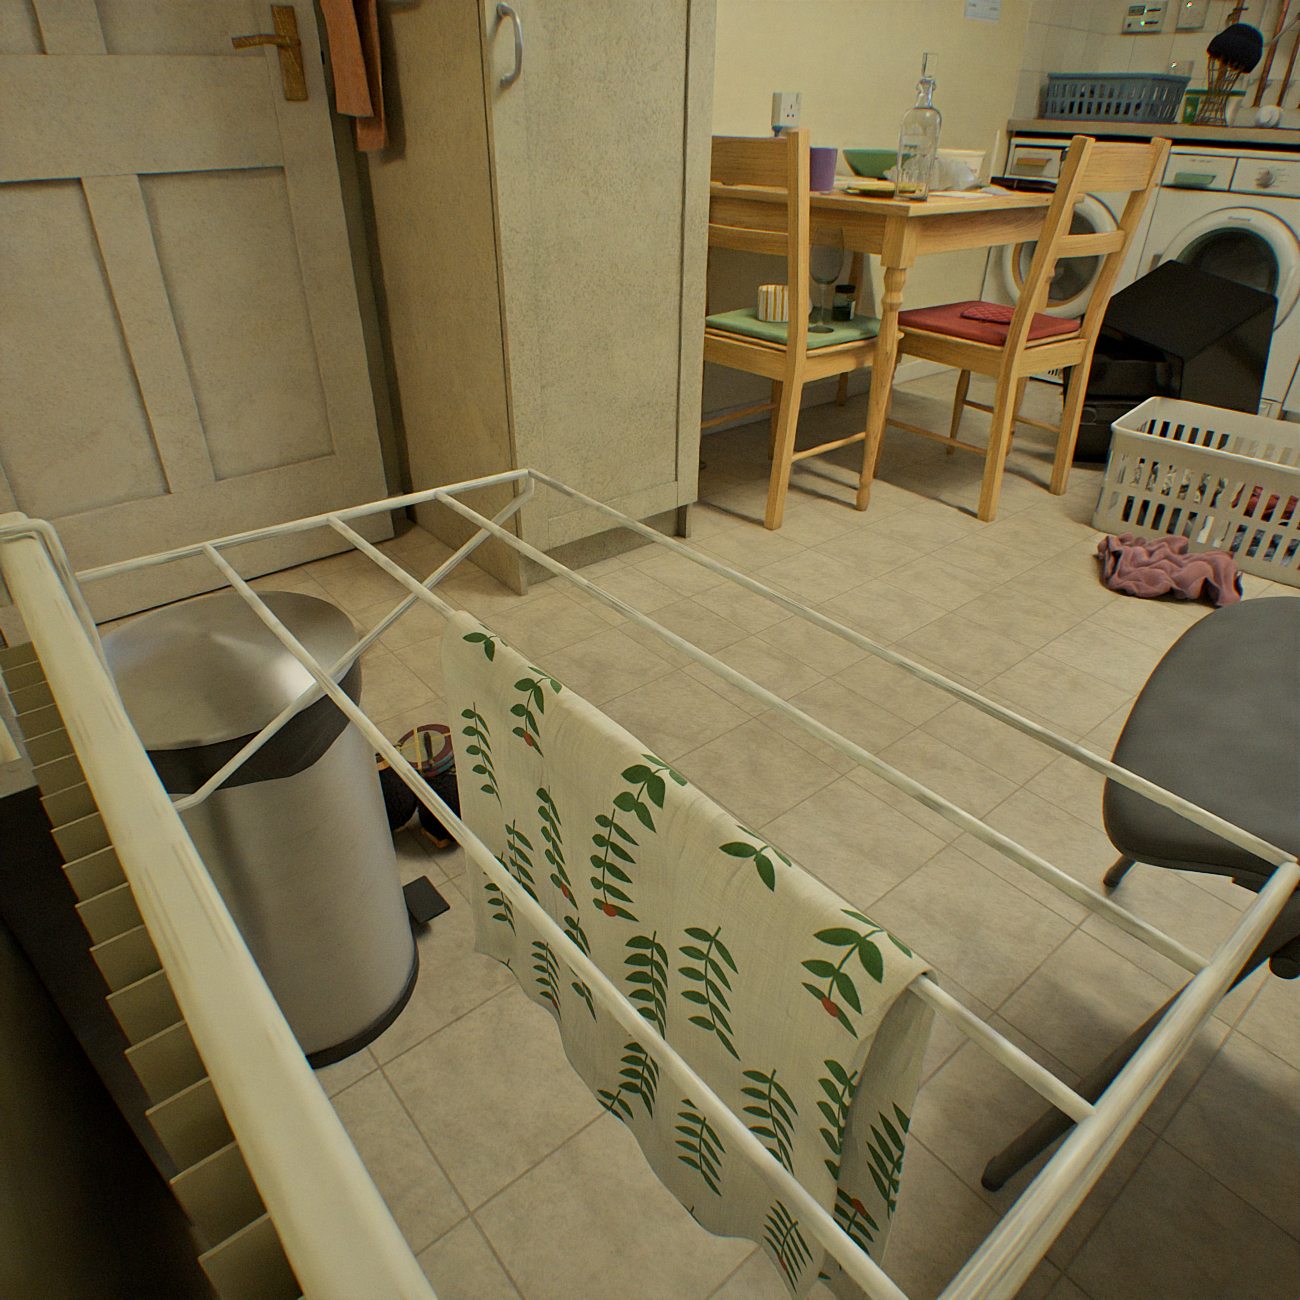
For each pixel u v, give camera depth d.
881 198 1.994
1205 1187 0.847
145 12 1.404
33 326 1.493
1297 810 0.619
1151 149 1.910
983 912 1.151
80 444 1.618
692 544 2.113
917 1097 0.932
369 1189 0.176
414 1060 0.966
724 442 2.757
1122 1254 0.796
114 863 0.340
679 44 1.548
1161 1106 0.920
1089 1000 1.034
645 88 1.543
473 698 0.426
